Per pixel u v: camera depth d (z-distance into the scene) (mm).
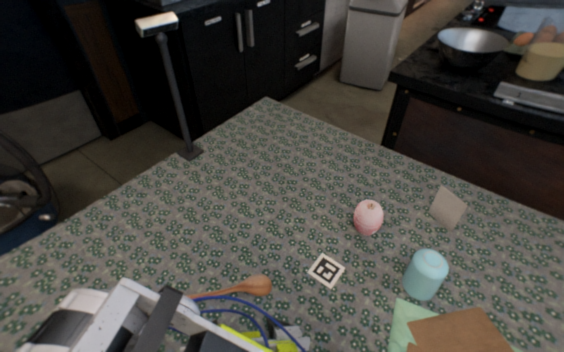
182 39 1597
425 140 1157
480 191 925
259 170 977
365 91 2744
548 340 651
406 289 698
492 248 787
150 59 1858
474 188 933
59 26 1721
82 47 1838
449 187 935
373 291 702
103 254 761
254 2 1855
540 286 724
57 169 1992
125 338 312
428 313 668
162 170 971
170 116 2088
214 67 1819
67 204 1791
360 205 770
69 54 1801
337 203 884
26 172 1971
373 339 631
